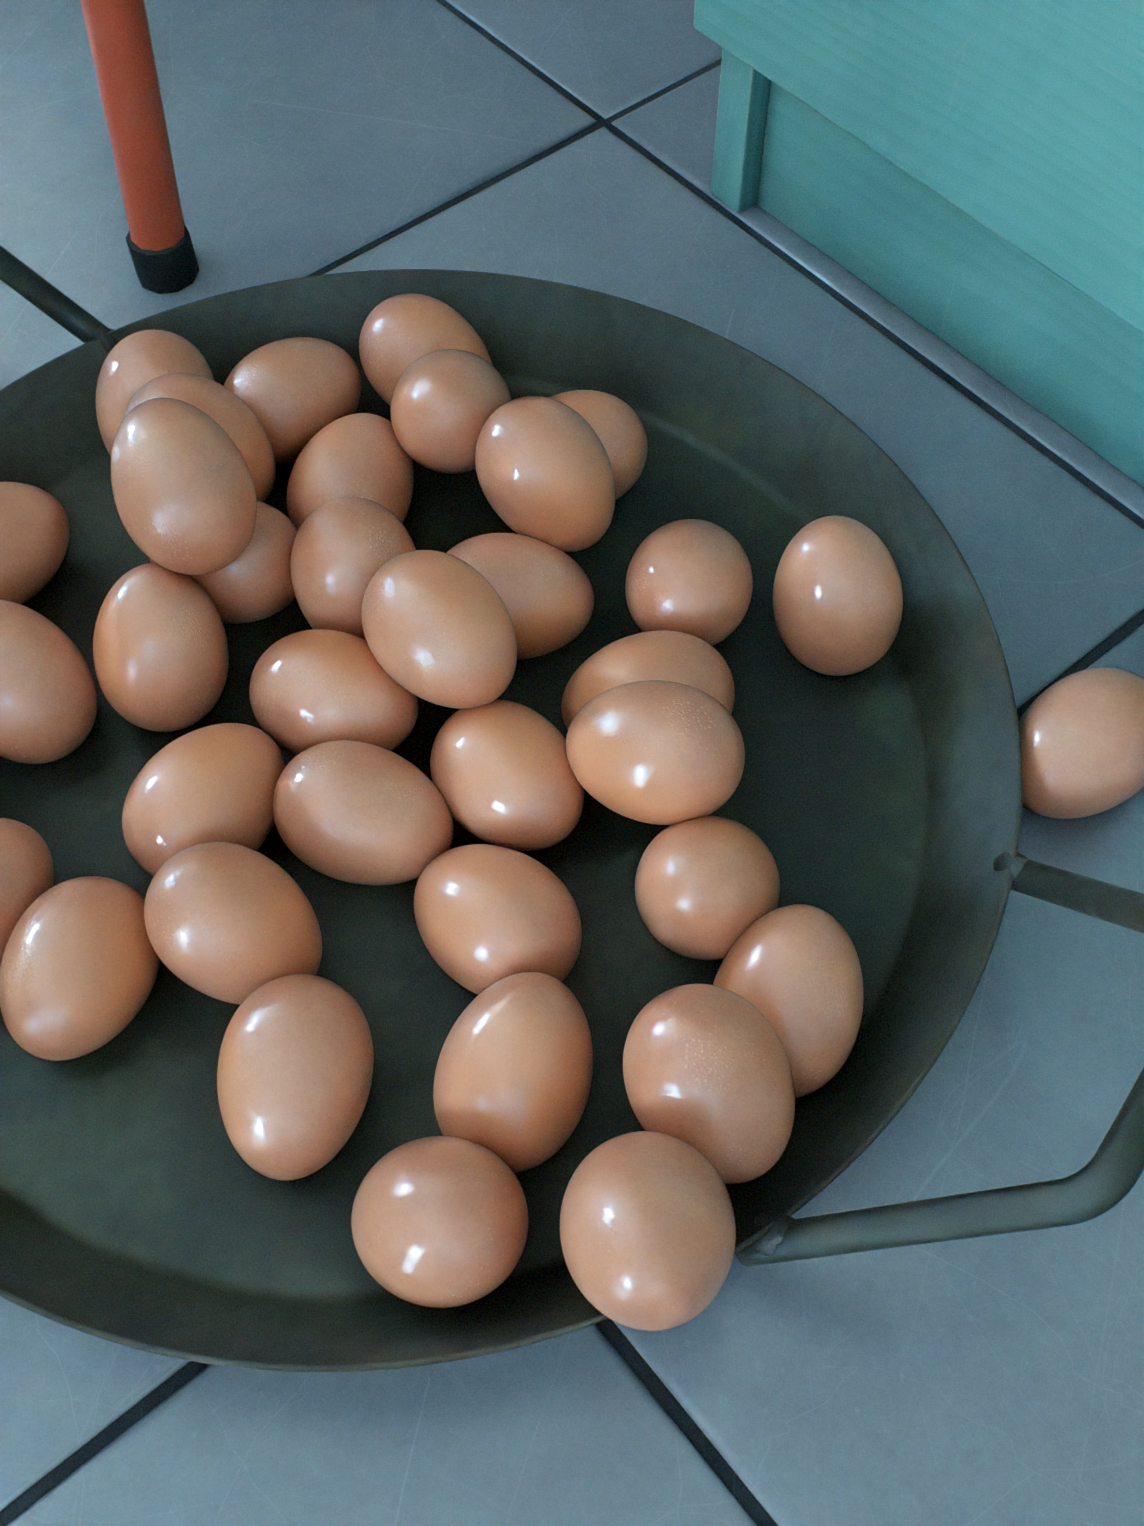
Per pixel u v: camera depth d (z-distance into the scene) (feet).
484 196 2.161
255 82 2.302
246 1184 1.410
